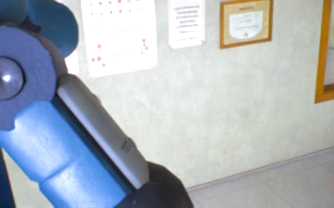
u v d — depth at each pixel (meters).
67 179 0.057
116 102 2.169
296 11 2.435
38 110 0.056
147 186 0.060
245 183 2.603
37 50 0.056
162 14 2.113
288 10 2.411
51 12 0.096
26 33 0.055
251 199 2.444
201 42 2.251
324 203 2.375
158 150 2.368
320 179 2.605
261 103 2.554
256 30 2.366
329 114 2.818
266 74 2.497
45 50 0.056
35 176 0.059
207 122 2.440
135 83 2.177
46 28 0.094
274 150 2.724
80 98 0.058
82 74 2.049
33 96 0.056
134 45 2.105
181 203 0.062
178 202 0.061
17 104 0.056
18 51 0.055
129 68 2.135
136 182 0.060
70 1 1.915
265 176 2.667
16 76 0.055
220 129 2.494
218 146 2.530
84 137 0.058
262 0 2.301
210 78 2.350
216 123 2.468
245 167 2.672
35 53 0.056
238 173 2.665
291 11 2.421
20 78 0.055
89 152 0.058
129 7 2.032
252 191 2.519
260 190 2.525
